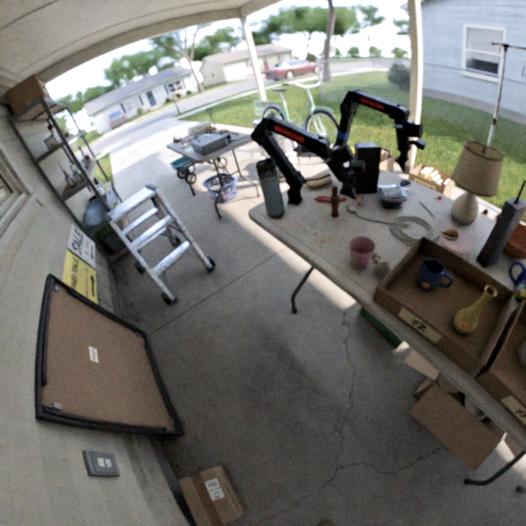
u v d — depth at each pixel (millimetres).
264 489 836
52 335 809
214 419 1138
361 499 699
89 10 1037
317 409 1066
